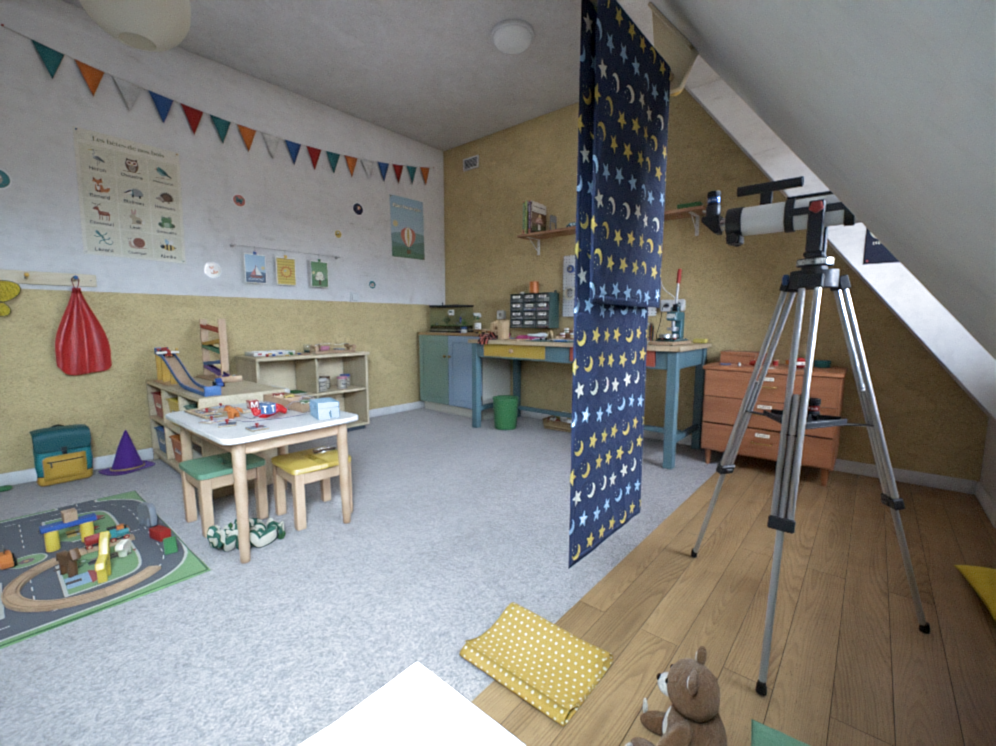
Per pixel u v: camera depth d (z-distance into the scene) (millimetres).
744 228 1273
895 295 2033
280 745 923
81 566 1587
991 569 1444
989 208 283
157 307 2825
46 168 2406
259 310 3294
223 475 1846
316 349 3357
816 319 1130
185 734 947
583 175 739
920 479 2394
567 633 1201
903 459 2440
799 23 317
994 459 2051
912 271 739
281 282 3346
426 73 3101
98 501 2162
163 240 2819
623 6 1867
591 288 730
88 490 2319
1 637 1230
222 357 2742
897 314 2102
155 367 2842
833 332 2589
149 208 2752
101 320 2626
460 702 328
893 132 324
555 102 3510
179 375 2528
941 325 1945
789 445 1109
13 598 1384
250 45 2787
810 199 1173
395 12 2490
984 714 996
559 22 2573
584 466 820
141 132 2698
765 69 519
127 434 2611
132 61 2641
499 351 3446
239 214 3142
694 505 2131
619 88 756
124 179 2651
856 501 2179
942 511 2064
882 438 1198
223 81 3004
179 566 1588
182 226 2890
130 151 2662
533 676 1081
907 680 1091
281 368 3433
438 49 2828
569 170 3608
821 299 2612
